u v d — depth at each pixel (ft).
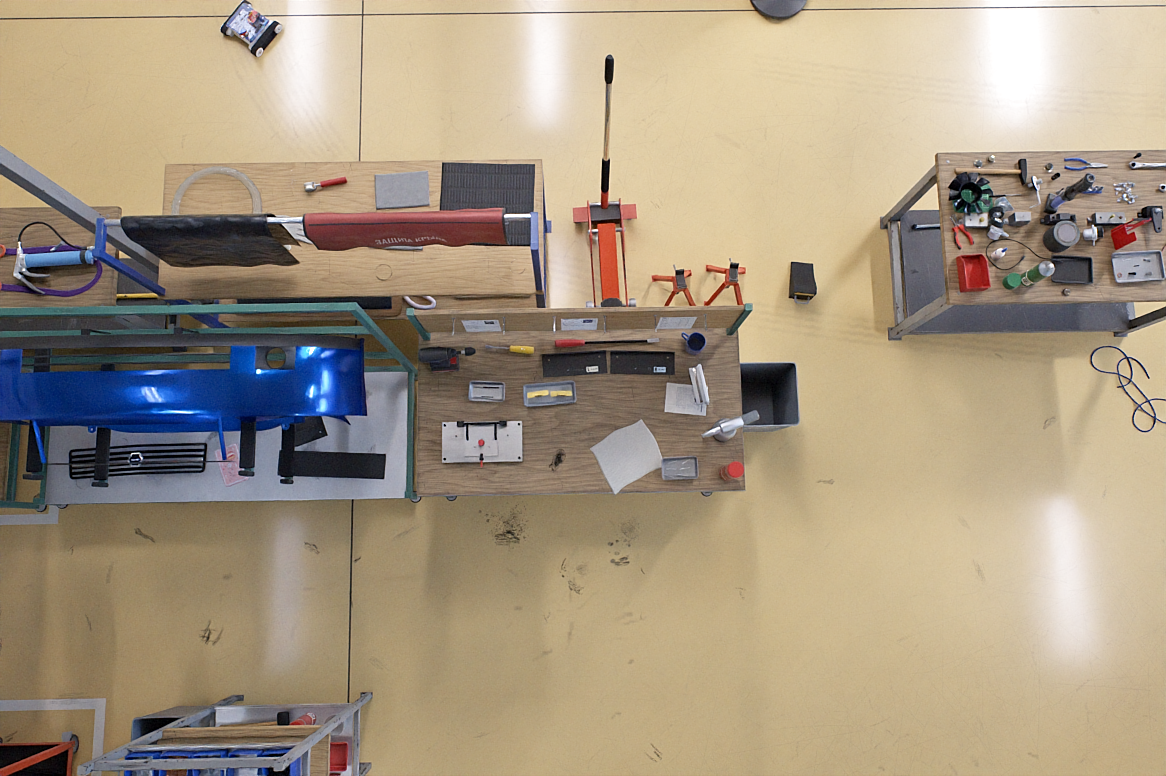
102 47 17.278
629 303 16.390
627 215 16.429
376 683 15.539
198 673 15.538
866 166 17.050
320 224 11.899
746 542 15.960
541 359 13.493
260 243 12.380
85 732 15.374
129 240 13.379
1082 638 15.760
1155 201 14.062
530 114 17.148
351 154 16.995
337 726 14.285
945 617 15.794
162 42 17.305
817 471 16.163
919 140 17.139
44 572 15.773
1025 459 16.229
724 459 13.289
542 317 12.352
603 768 15.360
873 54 17.398
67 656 15.561
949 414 16.342
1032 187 14.079
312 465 15.429
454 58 17.308
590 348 13.525
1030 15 17.552
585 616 15.741
